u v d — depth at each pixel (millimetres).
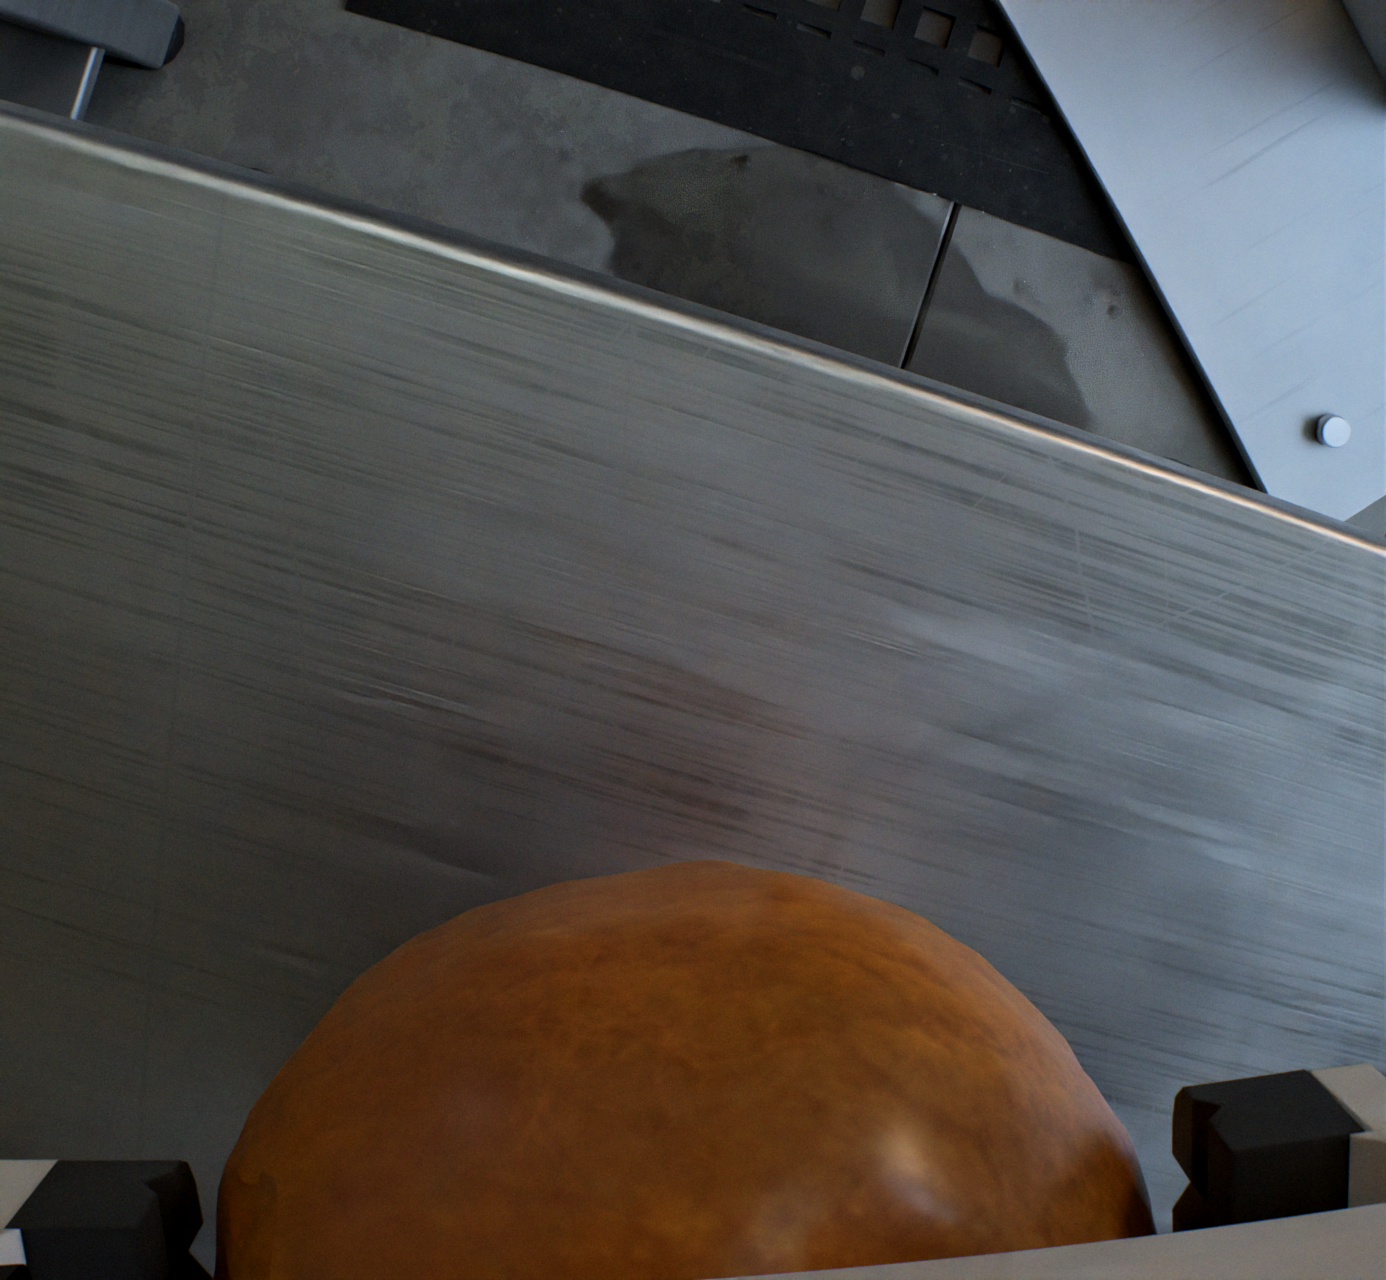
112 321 181
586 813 194
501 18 1038
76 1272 130
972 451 191
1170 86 1061
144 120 1035
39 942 192
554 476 188
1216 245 1081
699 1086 125
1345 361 1100
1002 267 1090
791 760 195
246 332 183
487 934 143
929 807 197
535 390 186
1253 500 195
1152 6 1051
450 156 1054
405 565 188
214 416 184
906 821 197
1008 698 196
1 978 193
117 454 184
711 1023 129
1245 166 1073
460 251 183
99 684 188
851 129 1065
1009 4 1045
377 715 191
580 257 1070
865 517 191
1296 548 195
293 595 188
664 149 1063
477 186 1058
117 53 886
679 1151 122
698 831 196
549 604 190
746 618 192
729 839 196
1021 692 196
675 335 186
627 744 193
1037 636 195
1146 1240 96
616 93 1054
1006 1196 126
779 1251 119
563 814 194
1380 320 1097
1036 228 1086
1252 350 1094
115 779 190
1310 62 1064
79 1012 194
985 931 200
